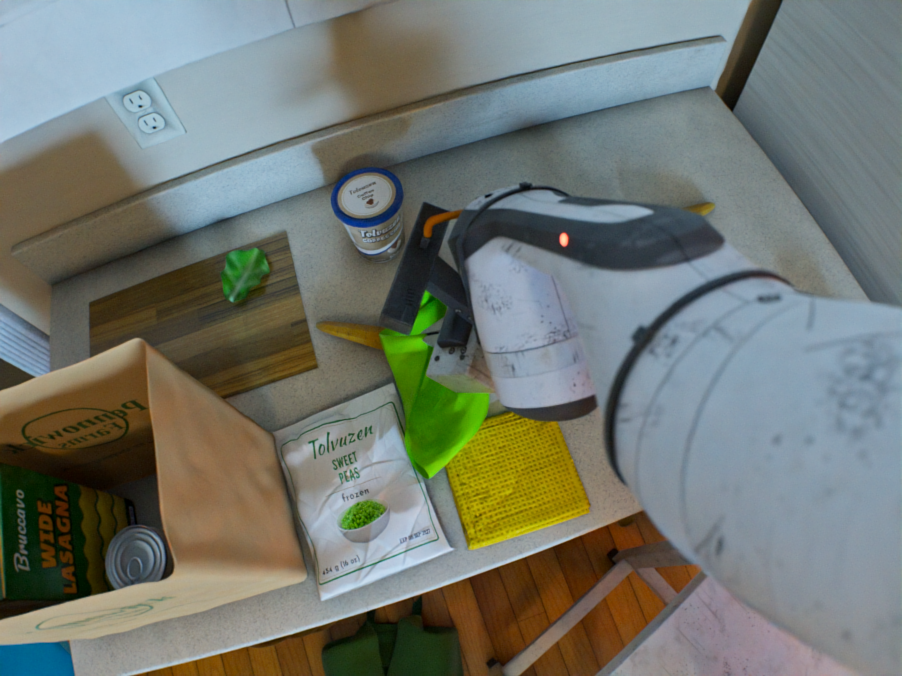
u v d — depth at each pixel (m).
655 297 0.198
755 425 0.136
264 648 1.369
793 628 0.128
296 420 0.684
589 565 1.432
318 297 0.756
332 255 0.785
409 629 1.268
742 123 0.910
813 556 0.112
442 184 0.830
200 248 0.803
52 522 0.475
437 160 0.851
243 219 0.822
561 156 0.845
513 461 0.646
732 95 0.986
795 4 0.685
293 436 0.655
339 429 0.648
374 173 0.702
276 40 0.614
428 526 0.598
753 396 0.141
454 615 1.394
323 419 0.658
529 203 0.336
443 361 0.566
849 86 0.655
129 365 0.427
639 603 1.382
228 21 0.287
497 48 0.737
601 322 0.217
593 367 0.228
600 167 0.833
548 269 0.275
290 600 0.593
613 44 0.791
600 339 0.218
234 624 0.583
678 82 0.877
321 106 0.728
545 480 0.635
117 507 0.600
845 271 0.740
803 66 0.722
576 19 0.728
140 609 0.440
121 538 0.520
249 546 0.471
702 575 0.653
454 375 0.547
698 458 0.153
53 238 0.712
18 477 0.448
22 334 0.867
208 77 0.623
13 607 0.414
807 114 0.754
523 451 0.650
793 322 0.149
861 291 0.725
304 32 0.618
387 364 0.710
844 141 0.703
